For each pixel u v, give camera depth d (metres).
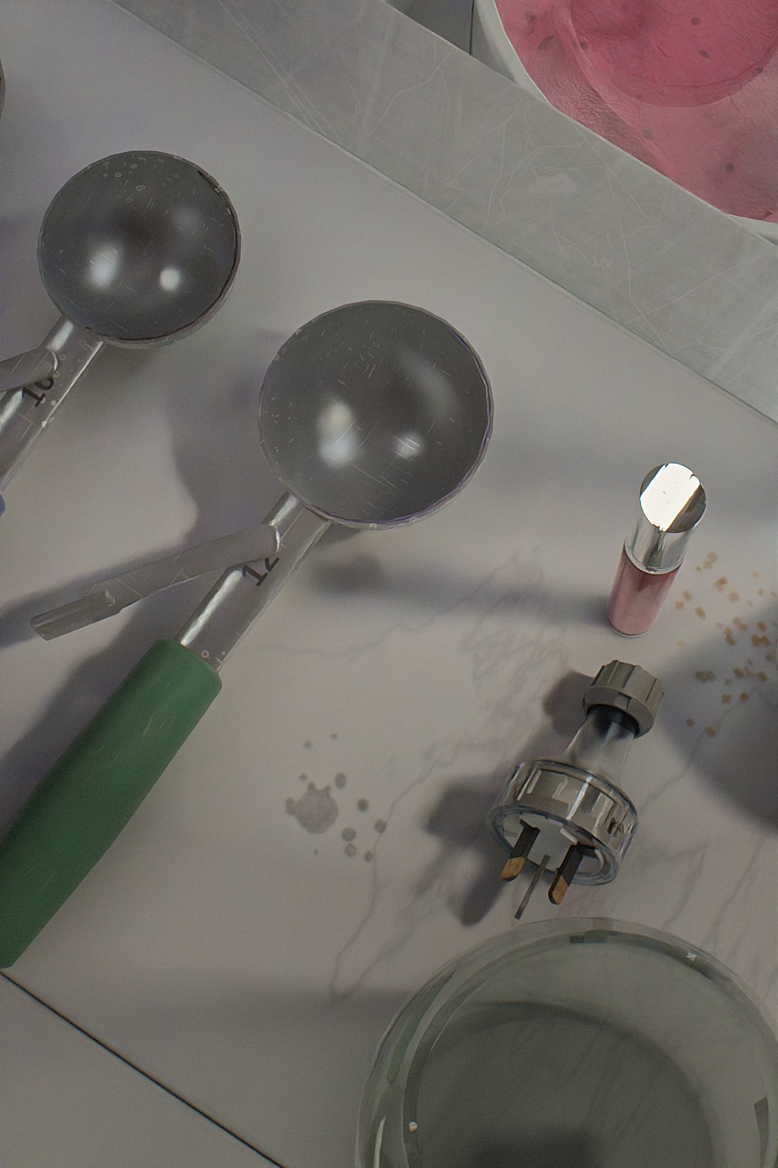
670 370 0.853
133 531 0.823
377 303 0.818
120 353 0.848
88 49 0.892
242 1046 0.757
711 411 0.848
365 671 0.808
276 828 0.786
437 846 0.785
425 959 0.770
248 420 0.840
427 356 0.831
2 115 0.881
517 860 0.754
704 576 0.824
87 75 0.888
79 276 0.847
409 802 0.791
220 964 0.767
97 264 0.853
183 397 0.843
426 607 0.817
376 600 0.817
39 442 0.834
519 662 0.811
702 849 0.788
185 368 0.847
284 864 0.781
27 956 0.765
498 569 0.823
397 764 0.796
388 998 0.765
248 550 0.789
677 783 0.796
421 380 0.834
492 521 0.830
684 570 0.825
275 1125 0.747
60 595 0.814
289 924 0.773
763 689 0.810
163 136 0.880
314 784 0.792
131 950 0.768
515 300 0.861
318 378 0.832
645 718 0.787
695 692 0.809
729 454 0.842
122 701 0.770
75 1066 0.752
